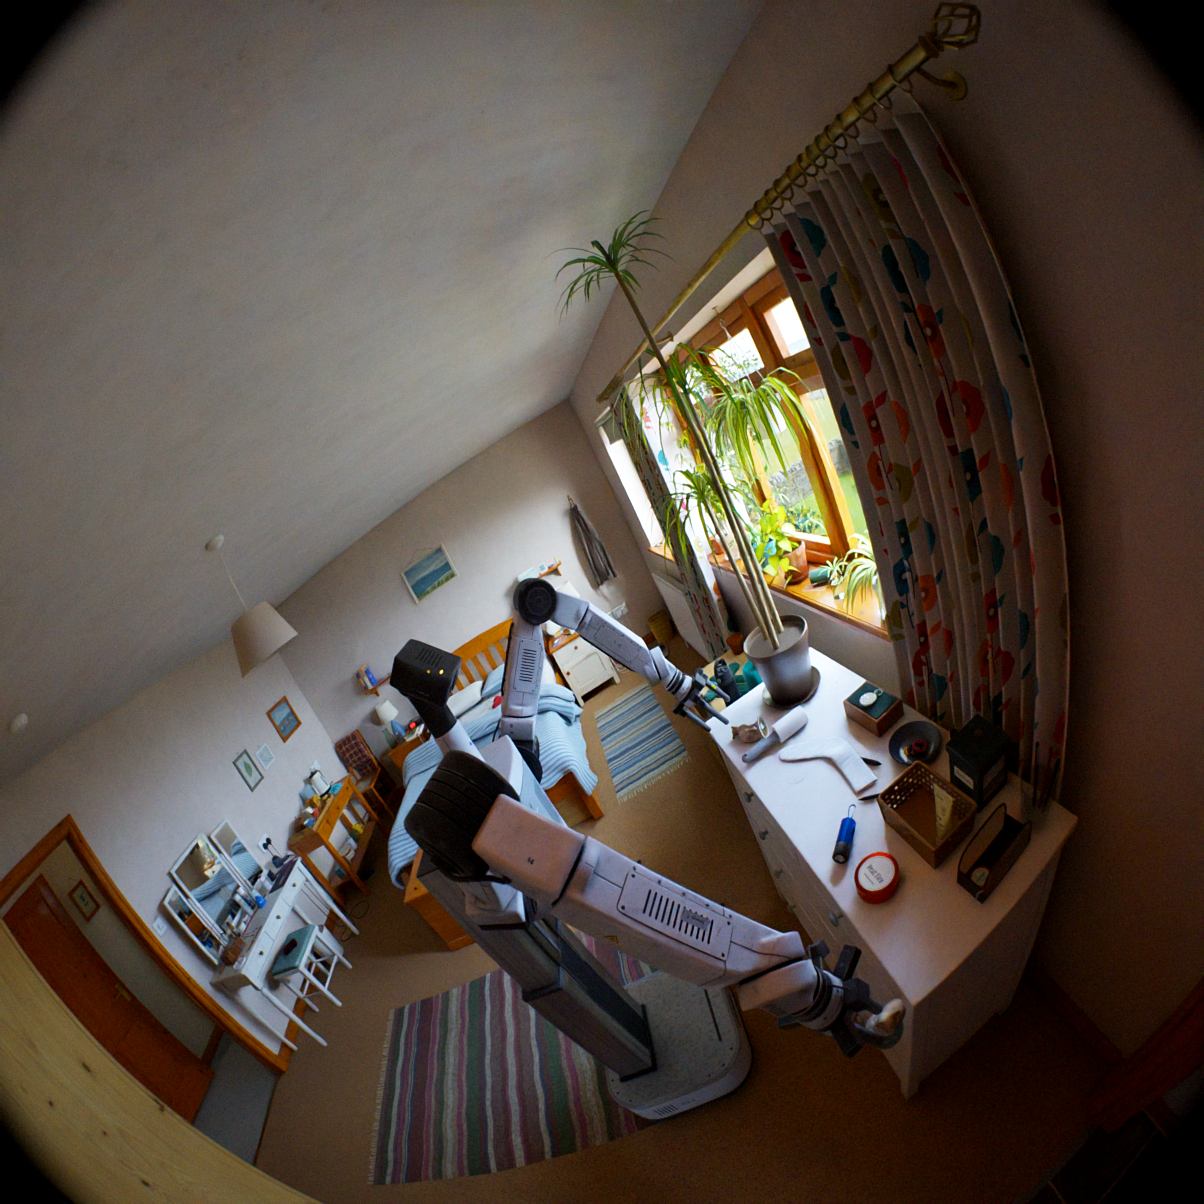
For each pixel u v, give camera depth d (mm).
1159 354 200
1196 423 177
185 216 314
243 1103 1480
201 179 285
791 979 372
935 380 574
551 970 989
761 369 1513
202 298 474
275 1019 1983
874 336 646
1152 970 274
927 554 797
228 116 235
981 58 185
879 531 931
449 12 280
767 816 1194
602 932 402
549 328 1908
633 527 4418
